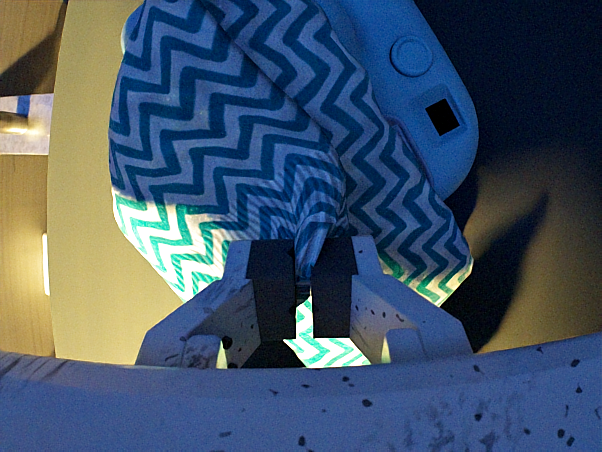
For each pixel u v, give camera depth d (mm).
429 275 146
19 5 266
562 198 176
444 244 141
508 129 175
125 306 202
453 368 52
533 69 170
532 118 173
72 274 203
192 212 116
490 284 184
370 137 116
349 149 116
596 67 166
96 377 51
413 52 133
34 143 237
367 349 87
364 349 88
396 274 143
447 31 173
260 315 90
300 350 155
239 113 97
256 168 107
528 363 50
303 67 103
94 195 197
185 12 82
